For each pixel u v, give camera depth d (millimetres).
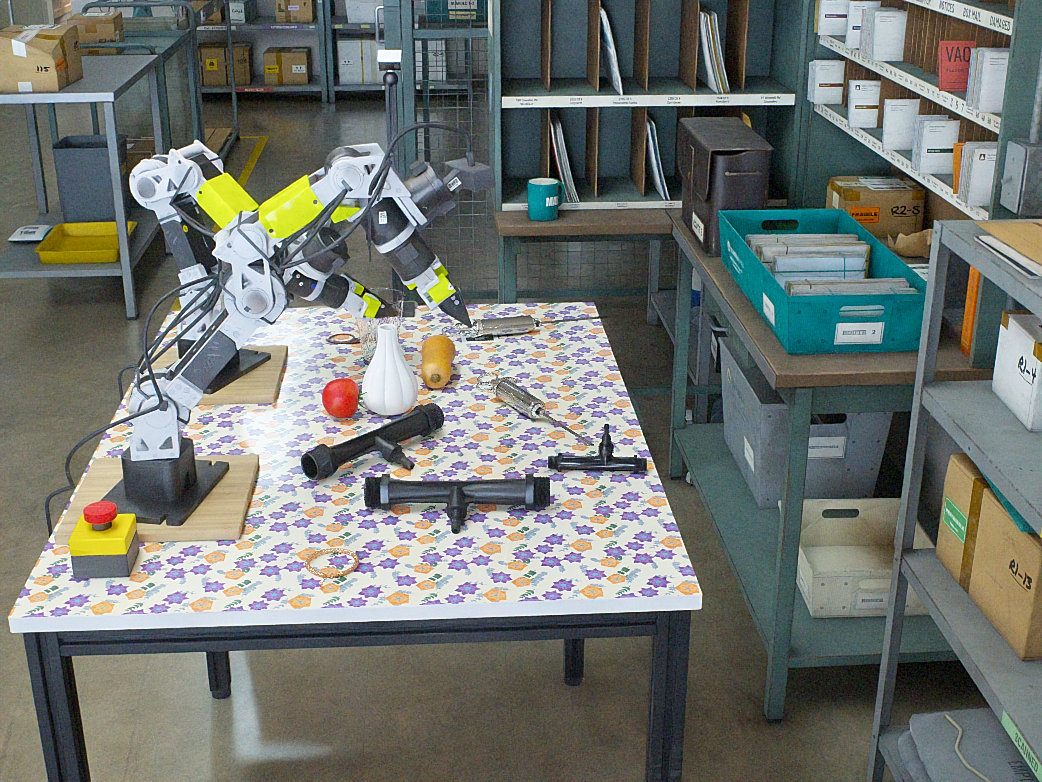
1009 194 2336
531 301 5339
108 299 5362
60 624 1570
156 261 5846
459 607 1598
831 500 3115
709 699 2867
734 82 3621
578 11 3653
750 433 3355
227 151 7720
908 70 2837
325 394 2075
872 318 2547
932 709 2831
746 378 3669
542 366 2314
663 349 4839
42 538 3523
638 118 3652
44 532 3554
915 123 2718
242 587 1629
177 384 1743
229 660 2873
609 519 1794
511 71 3701
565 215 3519
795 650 2752
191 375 1747
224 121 8767
